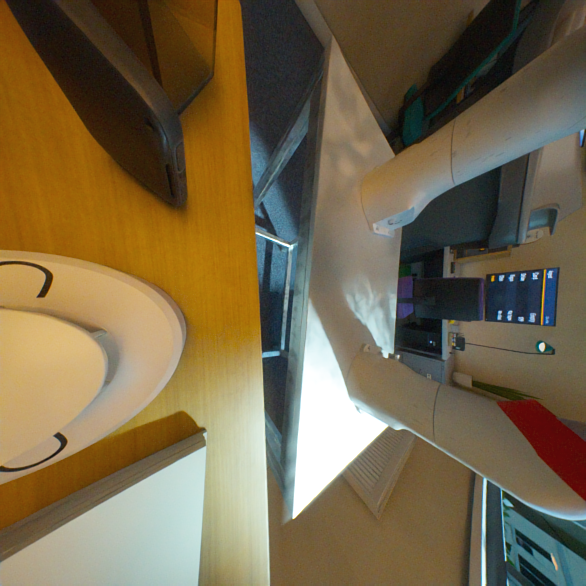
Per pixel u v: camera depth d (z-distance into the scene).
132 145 0.076
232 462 0.151
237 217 0.148
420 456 1.155
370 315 0.414
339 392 0.335
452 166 0.268
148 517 0.103
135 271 0.108
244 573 0.162
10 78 0.085
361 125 0.358
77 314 0.065
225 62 0.141
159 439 0.118
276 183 1.184
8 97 0.085
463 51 1.209
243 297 0.153
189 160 0.125
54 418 0.055
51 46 0.057
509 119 0.222
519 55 0.540
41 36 0.056
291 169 1.267
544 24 0.506
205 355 0.134
